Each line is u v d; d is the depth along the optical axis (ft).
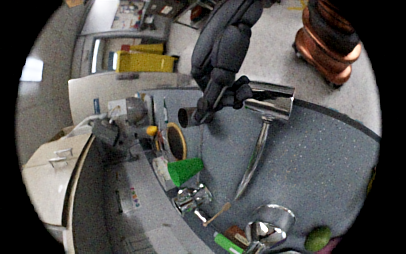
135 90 4.205
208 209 1.214
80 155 1.038
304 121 0.347
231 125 0.741
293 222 0.308
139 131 2.393
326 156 0.238
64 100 2.851
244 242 0.548
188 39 5.257
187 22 4.942
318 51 0.630
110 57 12.177
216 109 0.291
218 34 0.169
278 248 0.316
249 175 0.574
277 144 0.488
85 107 2.783
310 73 1.509
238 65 0.198
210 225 1.213
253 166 0.541
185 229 1.174
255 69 2.908
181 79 5.549
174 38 6.528
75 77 3.554
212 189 1.054
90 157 1.446
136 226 1.028
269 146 0.531
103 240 0.411
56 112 2.046
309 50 0.912
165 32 6.937
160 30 6.591
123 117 4.183
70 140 1.272
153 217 1.303
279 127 0.469
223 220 0.980
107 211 1.058
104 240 0.430
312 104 0.298
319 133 0.279
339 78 0.554
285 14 1.202
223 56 0.185
